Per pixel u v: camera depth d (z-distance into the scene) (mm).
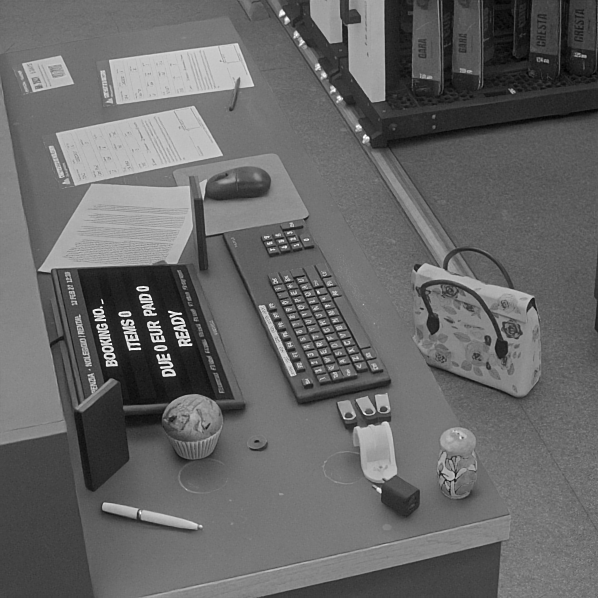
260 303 2094
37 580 1596
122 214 2347
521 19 4595
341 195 4163
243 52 2854
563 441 3225
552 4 4365
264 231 2257
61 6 5480
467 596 1791
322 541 1706
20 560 1575
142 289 2109
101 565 1688
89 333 1997
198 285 2139
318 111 4612
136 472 1823
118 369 1933
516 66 4582
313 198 2363
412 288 3436
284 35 5126
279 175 2423
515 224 3995
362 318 2077
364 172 4269
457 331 3379
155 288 2116
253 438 1862
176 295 2106
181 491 1790
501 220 4015
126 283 2119
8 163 1992
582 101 4450
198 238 2167
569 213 4034
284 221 2299
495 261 3282
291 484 1792
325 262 2176
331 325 2041
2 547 1559
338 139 4448
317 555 1687
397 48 4412
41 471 1518
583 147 4352
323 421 1890
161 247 2257
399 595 1758
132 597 1643
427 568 1745
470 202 4102
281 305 2084
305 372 1954
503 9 4976
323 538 1710
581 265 3812
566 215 4025
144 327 2026
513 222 4004
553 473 3138
